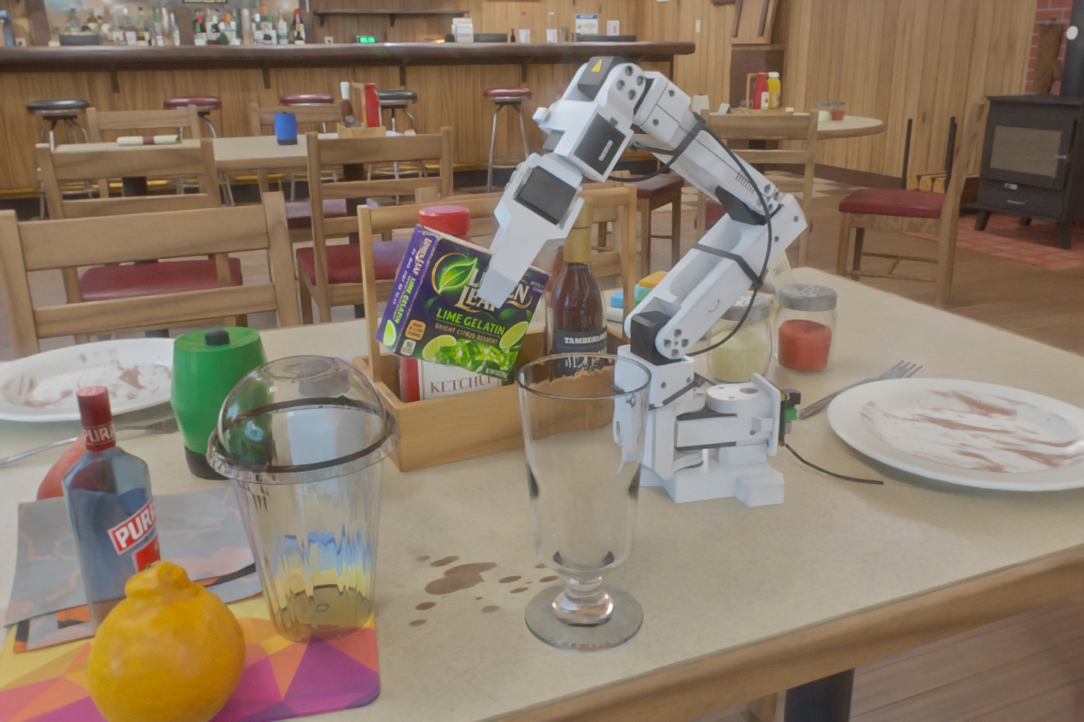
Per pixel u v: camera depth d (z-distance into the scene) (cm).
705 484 67.9
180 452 77.2
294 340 106.5
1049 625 180.6
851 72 728.6
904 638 55.7
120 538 46.6
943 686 164.0
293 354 101.7
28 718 46.2
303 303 303.9
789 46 794.1
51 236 134.1
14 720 46.1
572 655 51.1
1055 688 163.1
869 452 71.3
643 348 64.4
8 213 131.1
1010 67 594.4
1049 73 561.4
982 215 550.3
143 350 98.2
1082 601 188.2
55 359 95.1
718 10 883.9
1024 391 83.3
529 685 48.7
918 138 673.6
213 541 61.8
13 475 73.3
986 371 94.5
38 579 57.7
